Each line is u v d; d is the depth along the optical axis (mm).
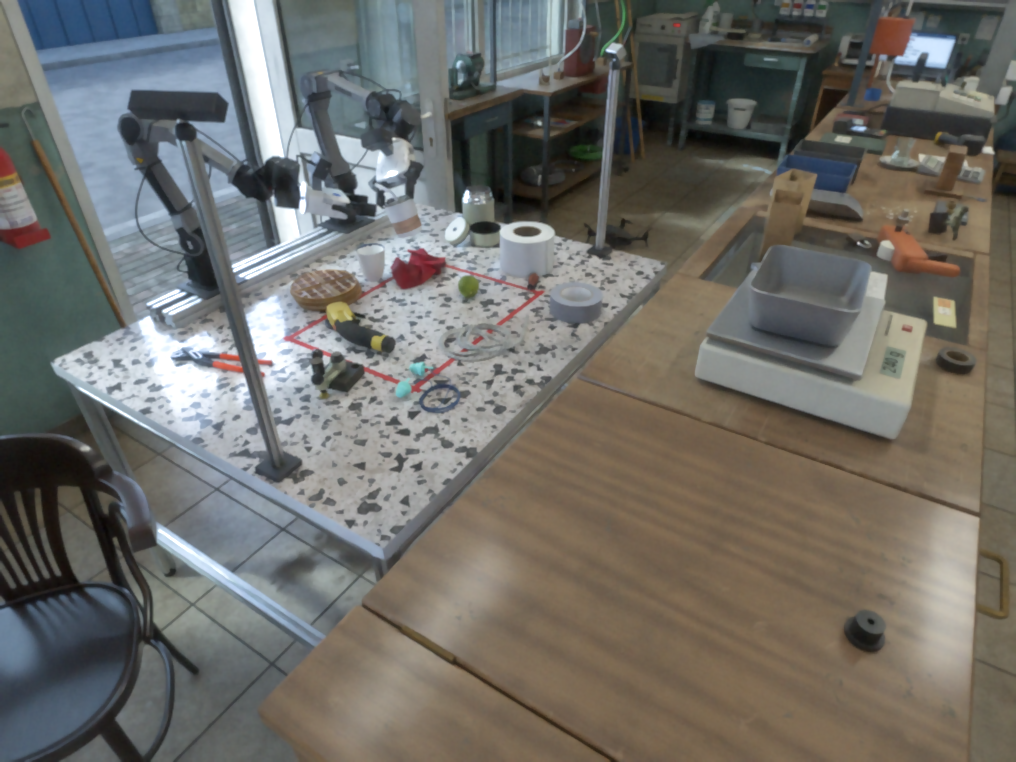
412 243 1992
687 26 5085
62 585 1309
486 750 609
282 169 1434
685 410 1042
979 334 1238
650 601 745
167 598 1821
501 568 785
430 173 2419
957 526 837
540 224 1839
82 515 2080
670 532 831
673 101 5417
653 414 1033
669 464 937
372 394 1346
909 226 1692
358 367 1400
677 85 5320
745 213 1766
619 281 1776
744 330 1055
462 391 1354
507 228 1813
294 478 1140
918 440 979
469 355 1465
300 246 1908
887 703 644
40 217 2082
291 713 638
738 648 696
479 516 854
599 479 911
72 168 2117
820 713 637
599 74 4130
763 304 1017
